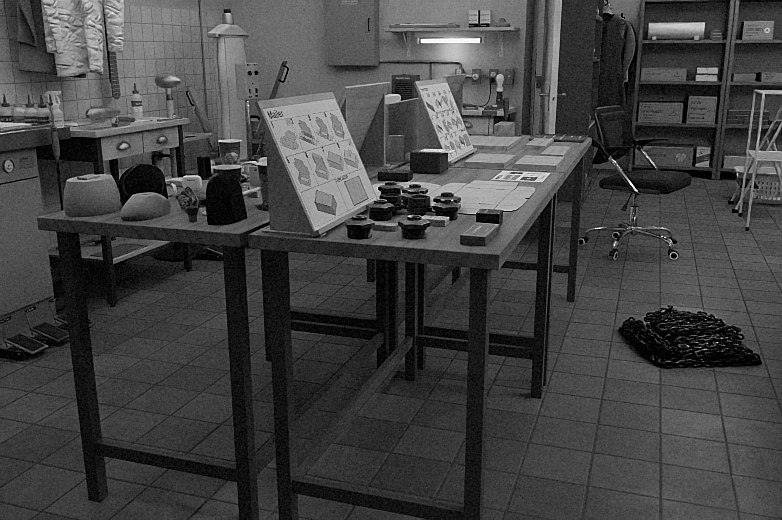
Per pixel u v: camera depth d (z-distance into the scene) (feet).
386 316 9.893
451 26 16.669
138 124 13.119
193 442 8.416
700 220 19.471
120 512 7.136
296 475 6.612
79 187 6.489
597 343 11.263
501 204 7.006
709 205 21.371
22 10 12.290
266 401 9.407
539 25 20.815
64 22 12.683
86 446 7.160
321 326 10.236
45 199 13.891
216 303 13.073
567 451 8.219
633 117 26.019
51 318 11.932
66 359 10.694
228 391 9.681
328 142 6.514
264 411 9.141
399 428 8.726
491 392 9.646
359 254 5.651
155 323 12.111
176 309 12.770
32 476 7.743
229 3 18.883
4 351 10.700
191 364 10.519
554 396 9.532
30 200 11.265
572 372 10.245
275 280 6.052
